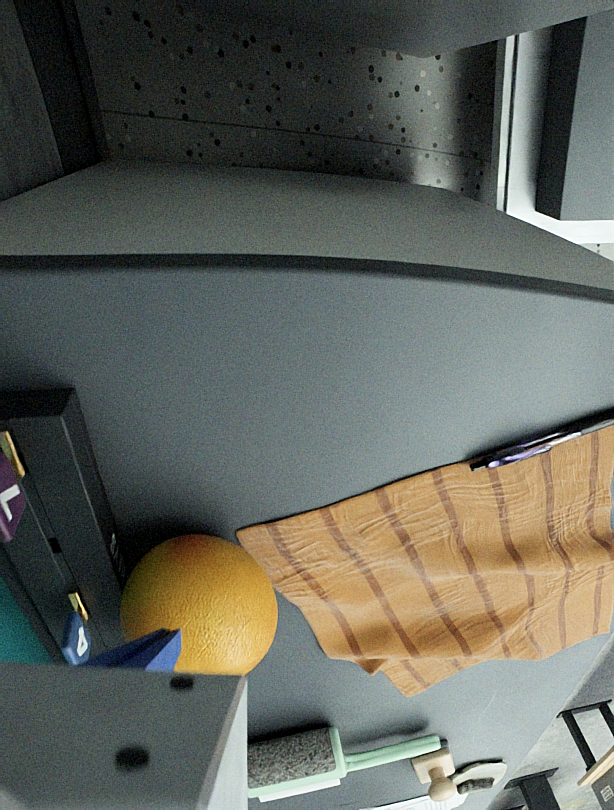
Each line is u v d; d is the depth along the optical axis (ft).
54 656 1.269
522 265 1.220
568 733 11.495
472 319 0.920
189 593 0.922
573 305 0.943
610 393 1.130
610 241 3.157
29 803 0.227
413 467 1.149
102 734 0.306
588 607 1.803
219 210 1.322
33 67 1.598
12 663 0.410
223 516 1.105
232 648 0.970
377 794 2.645
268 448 1.014
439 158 2.912
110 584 1.013
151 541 1.097
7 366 0.744
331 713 1.868
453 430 1.102
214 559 0.971
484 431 1.125
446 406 1.052
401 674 1.782
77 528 0.892
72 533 0.897
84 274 0.687
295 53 2.359
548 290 0.914
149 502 1.023
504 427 1.130
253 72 2.373
